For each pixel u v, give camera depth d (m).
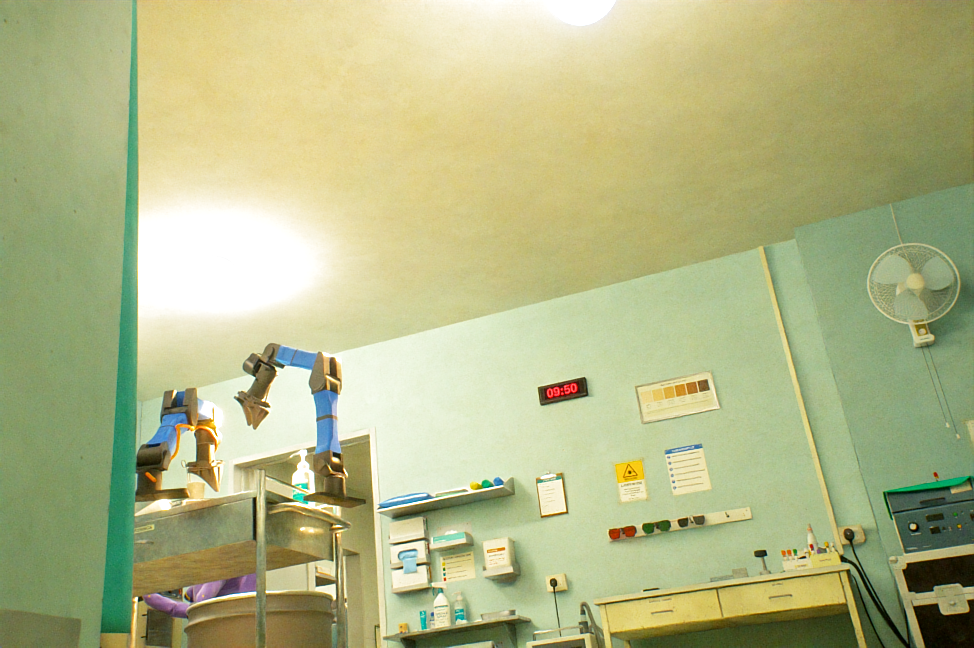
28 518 0.706
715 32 3.962
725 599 4.682
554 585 5.433
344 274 5.531
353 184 4.691
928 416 4.984
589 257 5.648
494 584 5.616
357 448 8.562
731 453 5.402
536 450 5.808
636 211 5.213
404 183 4.727
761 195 5.201
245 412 3.200
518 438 5.876
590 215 5.200
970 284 5.138
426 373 6.260
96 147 0.888
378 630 9.591
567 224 5.263
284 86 3.986
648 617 4.775
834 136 4.758
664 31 3.921
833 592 4.534
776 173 5.012
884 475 4.958
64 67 0.866
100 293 0.846
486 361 6.136
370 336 6.366
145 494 2.598
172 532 2.703
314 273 5.484
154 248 5.063
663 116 4.447
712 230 5.503
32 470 0.719
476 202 4.956
